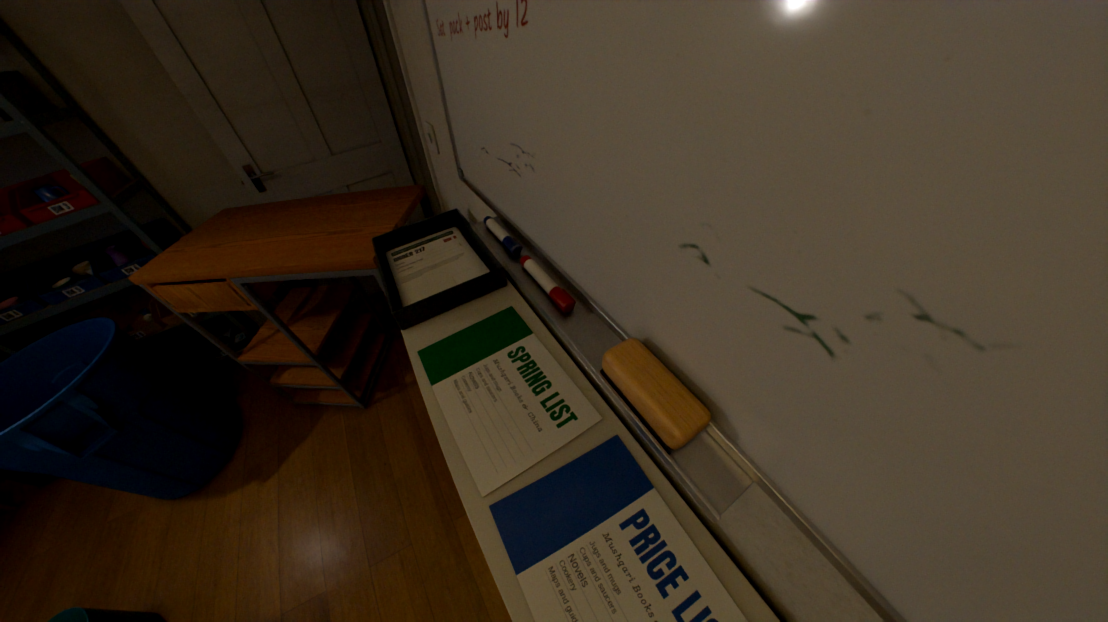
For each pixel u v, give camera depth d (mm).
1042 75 63
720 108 155
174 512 1168
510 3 271
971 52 73
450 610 970
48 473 819
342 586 1013
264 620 925
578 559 331
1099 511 77
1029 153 71
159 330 1387
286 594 986
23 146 932
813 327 159
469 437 443
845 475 169
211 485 1260
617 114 224
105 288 1144
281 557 1071
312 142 1419
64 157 856
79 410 794
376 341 1794
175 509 1178
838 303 142
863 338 137
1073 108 60
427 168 1873
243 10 994
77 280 1148
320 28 1166
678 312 260
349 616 949
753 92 137
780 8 111
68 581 953
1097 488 76
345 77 1332
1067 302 74
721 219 187
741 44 131
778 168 143
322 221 994
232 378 1704
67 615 721
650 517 358
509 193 491
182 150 1252
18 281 1110
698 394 278
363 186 1707
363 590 1007
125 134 1101
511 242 478
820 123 119
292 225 995
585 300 398
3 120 734
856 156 112
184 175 1311
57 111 868
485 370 524
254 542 1104
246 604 955
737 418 243
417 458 1369
